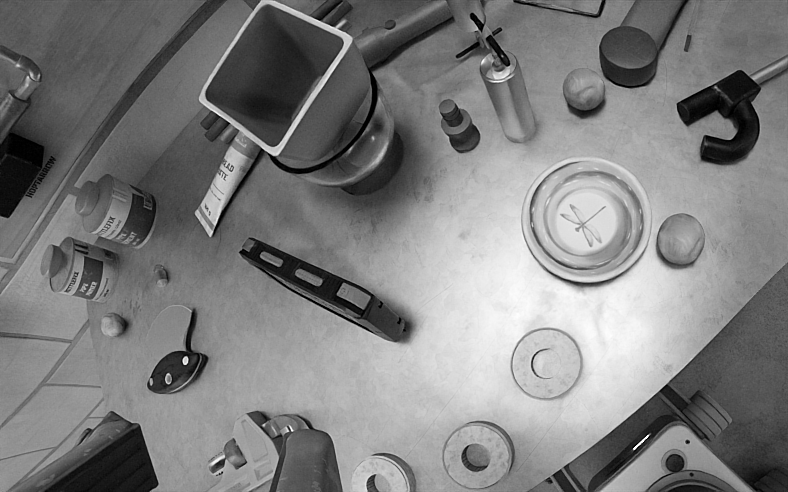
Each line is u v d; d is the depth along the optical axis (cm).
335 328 35.5
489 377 28.8
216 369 39.8
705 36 28.8
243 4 48.7
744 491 50.0
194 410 39.5
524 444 26.1
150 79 48.6
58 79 30.6
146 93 49.6
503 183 33.2
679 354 23.5
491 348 29.5
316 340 35.9
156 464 39.7
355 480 28.8
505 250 31.4
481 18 33.6
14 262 52.6
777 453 74.6
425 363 31.2
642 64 28.2
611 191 28.2
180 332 42.1
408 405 30.6
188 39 47.9
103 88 34.1
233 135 49.6
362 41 40.6
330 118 26.7
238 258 43.2
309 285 27.7
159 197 54.2
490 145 34.8
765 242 22.7
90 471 7.7
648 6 29.4
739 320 86.4
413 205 36.1
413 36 41.2
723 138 26.0
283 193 43.2
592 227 28.2
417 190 36.4
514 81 26.4
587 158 28.4
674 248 23.3
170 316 43.8
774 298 83.7
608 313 26.7
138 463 9.3
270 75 29.9
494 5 39.7
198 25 47.3
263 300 39.9
